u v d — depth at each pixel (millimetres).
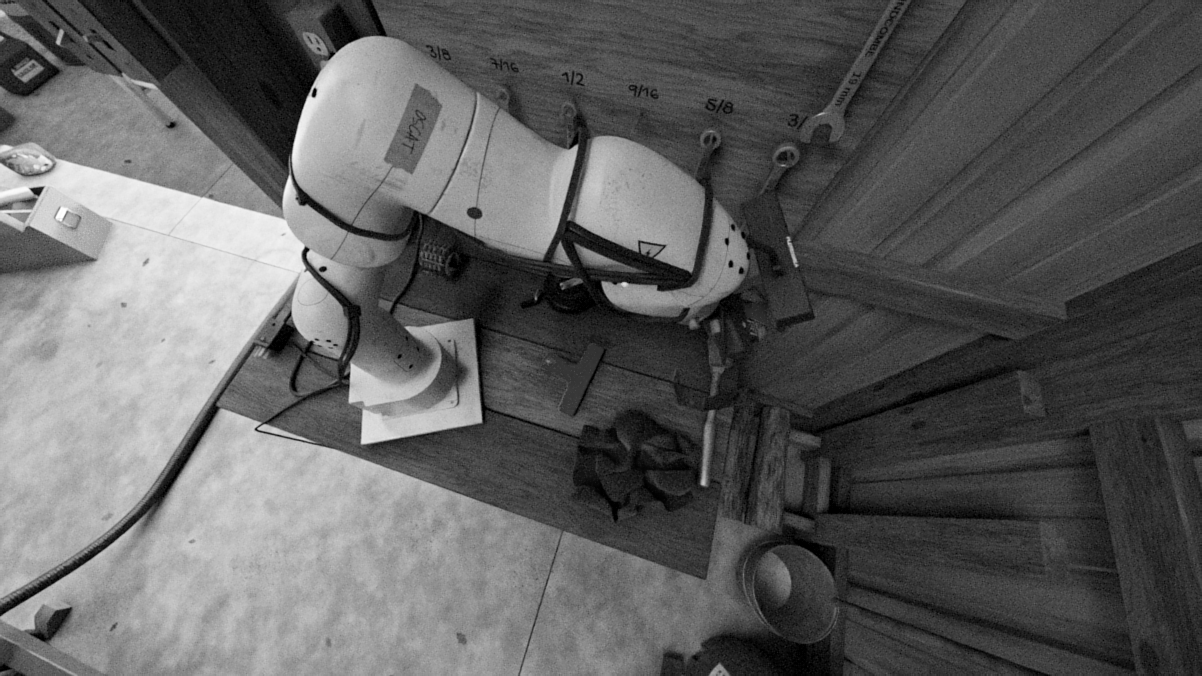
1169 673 477
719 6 390
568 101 515
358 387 564
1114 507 576
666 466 565
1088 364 661
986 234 591
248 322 1678
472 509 1367
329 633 1223
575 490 544
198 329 1667
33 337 1661
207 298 1730
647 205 221
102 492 1400
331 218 229
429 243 697
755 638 1207
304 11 512
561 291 691
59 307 1720
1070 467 677
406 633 1222
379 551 1316
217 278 1773
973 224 569
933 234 604
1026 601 685
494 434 621
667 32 424
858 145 469
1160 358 571
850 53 391
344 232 243
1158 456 544
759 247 295
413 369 548
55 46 2345
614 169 212
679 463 584
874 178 557
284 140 675
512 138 216
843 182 574
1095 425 630
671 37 428
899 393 1005
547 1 433
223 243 1854
